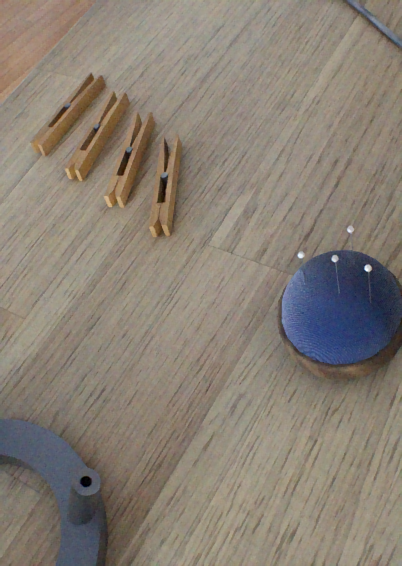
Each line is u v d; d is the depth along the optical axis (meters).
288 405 0.414
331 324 0.389
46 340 0.478
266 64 0.587
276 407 0.415
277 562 0.365
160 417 0.428
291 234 0.483
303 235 0.480
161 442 0.419
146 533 0.390
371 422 0.397
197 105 0.576
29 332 0.485
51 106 0.618
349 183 0.497
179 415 0.426
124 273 0.496
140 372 0.448
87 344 0.469
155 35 0.643
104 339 0.468
